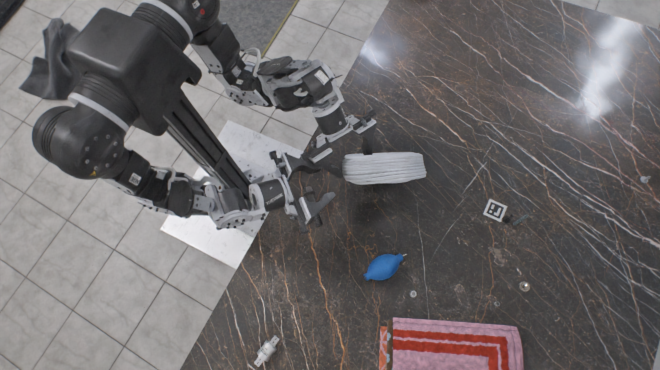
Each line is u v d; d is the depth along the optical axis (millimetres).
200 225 1296
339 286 861
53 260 1804
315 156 775
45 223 1873
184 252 1759
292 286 871
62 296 1742
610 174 889
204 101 2025
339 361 810
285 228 918
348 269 872
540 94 974
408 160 759
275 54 2085
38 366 1647
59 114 592
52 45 2108
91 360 1636
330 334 829
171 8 650
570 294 812
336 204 926
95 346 1654
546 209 876
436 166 935
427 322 793
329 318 840
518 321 804
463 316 817
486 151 936
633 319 785
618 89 959
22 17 2359
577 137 927
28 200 1924
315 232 908
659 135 910
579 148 917
